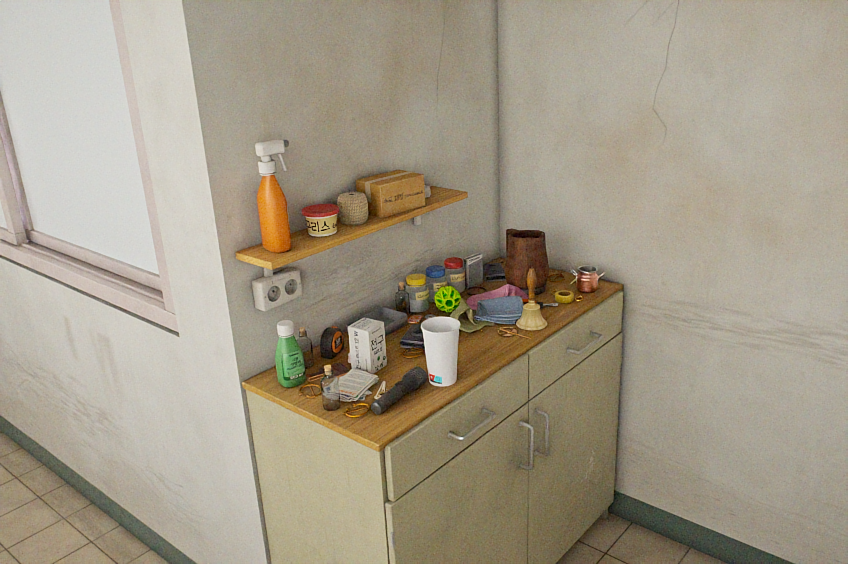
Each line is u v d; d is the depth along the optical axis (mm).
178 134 1646
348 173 1935
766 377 2072
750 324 2056
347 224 1857
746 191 1955
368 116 1948
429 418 1625
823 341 1943
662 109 2034
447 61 2143
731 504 2264
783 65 1808
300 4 1713
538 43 2217
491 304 2102
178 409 2061
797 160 1852
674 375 2257
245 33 1618
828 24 1721
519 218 2454
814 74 1770
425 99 2104
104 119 2004
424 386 1735
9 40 2233
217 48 1574
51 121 2214
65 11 1965
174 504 2278
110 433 2443
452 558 1803
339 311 2012
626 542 2444
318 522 1778
